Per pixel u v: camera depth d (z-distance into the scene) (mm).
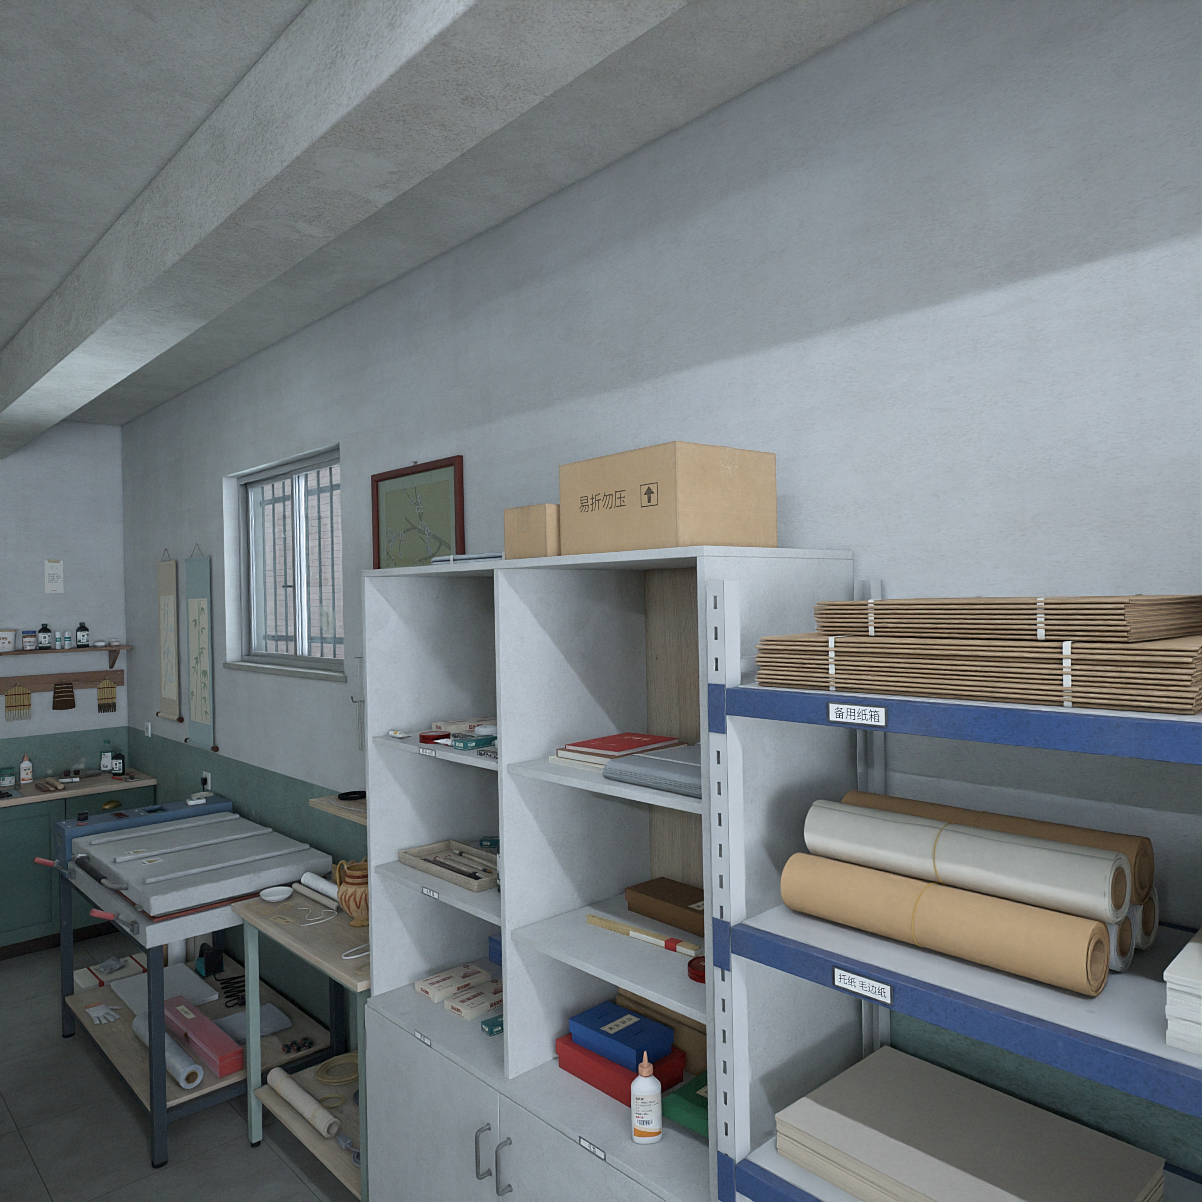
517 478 2614
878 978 1236
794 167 1896
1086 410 1486
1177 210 1385
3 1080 3487
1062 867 1201
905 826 1378
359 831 3355
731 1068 1432
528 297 2562
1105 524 1467
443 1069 2078
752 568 1584
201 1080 3123
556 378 2478
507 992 1929
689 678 2127
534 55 1406
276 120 1768
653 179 2196
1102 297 1465
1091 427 1480
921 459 1699
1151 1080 992
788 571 1657
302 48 1678
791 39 1800
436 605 2499
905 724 1200
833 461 1839
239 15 1691
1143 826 1434
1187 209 1376
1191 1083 964
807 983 1683
